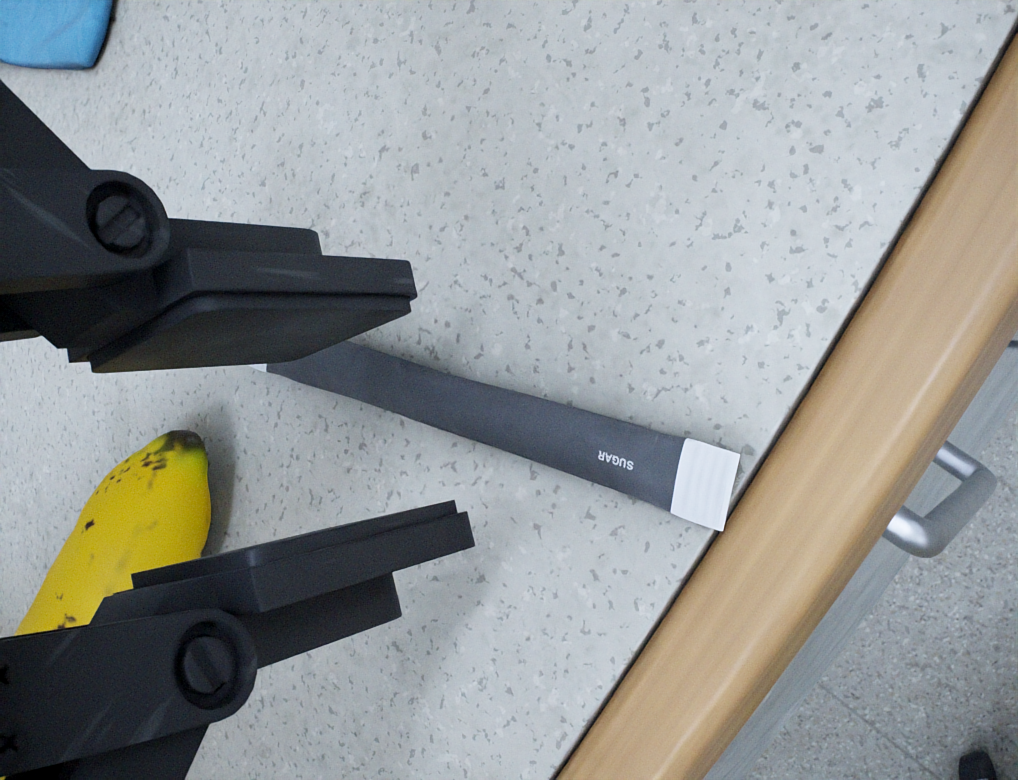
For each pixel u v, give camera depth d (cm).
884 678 97.8
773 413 13.4
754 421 13.6
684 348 14.2
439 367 17.0
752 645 13.7
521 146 15.8
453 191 16.7
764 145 13.3
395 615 12.5
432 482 17.2
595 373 15.1
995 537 91.0
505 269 16.1
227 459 20.6
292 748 19.7
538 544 15.8
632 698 14.9
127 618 10.1
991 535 91.2
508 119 16.0
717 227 13.8
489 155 16.2
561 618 15.6
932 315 12.1
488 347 16.3
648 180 14.5
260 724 20.3
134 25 22.6
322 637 11.4
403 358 17.5
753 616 13.6
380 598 12.3
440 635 17.2
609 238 14.9
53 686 8.1
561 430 14.7
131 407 22.9
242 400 20.3
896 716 97.0
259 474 20.0
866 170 12.5
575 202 15.2
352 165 18.1
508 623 16.3
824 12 12.7
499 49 16.0
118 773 8.9
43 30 24.9
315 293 11.8
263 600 9.9
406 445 17.5
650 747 14.7
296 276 11.5
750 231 13.5
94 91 23.7
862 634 99.2
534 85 15.6
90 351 11.8
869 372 12.6
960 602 93.1
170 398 21.8
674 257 14.2
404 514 12.1
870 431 12.6
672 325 14.3
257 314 11.3
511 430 15.3
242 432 20.3
